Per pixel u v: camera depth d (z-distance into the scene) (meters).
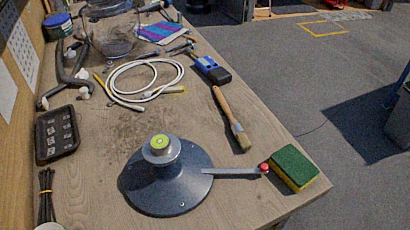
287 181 0.500
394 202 1.432
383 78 2.411
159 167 0.445
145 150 0.427
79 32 0.876
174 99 0.661
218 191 0.489
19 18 0.590
